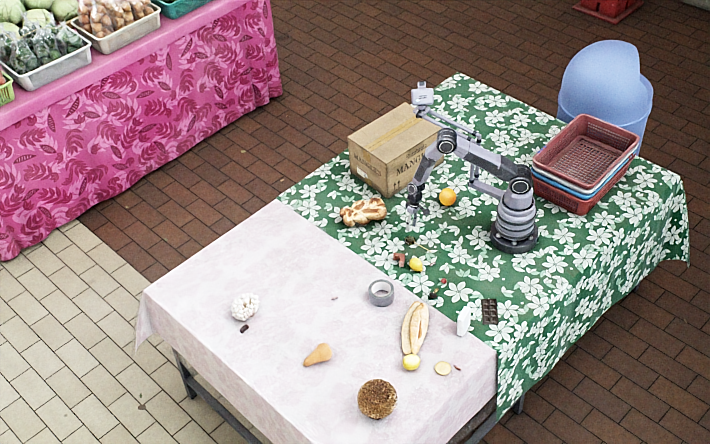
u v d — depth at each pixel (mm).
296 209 3859
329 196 3910
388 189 3832
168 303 3497
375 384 3005
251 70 5533
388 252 3628
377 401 2950
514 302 3388
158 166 5321
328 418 3054
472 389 3224
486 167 3346
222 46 5250
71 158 4831
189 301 3498
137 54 4803
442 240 3660
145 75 4926
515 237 3529
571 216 3720
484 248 3612
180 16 5001
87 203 5058
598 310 3853
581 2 6405
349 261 3606
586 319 3789
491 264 3543
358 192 3918
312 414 3070
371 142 3831
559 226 3680
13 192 4636
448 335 3290
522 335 3327
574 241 3611
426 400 3084
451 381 3136
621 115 4193
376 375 3175
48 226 4938
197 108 5328
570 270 3494
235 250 3695
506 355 3291
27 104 4460
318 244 3691
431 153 3338
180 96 5192
